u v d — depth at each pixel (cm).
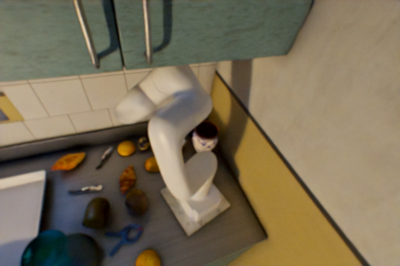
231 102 78.6
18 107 68.5
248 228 73.2
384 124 33.0
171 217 73.3
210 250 67.2
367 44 33.1
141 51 34.4
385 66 31.5
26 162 82.5
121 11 29.1
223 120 88.4
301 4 38.4
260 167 68.7
